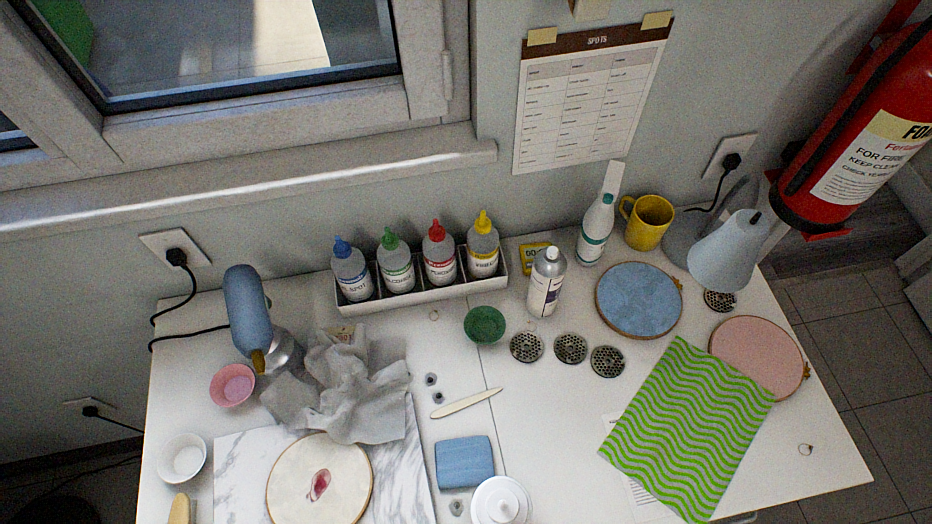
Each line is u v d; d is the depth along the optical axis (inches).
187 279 40.25
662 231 41.13
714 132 38.35
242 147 32.71
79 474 67.98
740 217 25.70
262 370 31.74
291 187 32.36
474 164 34.07
